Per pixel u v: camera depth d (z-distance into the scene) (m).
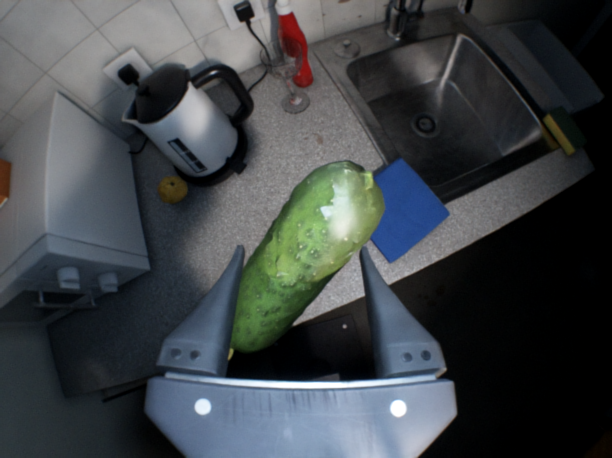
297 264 0.131
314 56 0.613
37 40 0.292
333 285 0.498
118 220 0.487
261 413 0.079
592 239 1.198
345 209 0.118
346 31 0.618
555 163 0.478
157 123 0.380
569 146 0.454
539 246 1.256
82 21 0.320
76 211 0.376
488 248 1.303
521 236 1.284
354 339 1.302
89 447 0.510
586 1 0.592
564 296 1.175
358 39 0.606
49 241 0.302
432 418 0.077
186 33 0.464
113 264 0.434
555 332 1.146
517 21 0.707
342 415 0.079
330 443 0.072
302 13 0.526
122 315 0.546
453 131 0.701
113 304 0.555
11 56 0.278
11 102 0.353
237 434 0.073
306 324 1.361
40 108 0.376
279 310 0.144
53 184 0.336
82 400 0.581
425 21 0.597
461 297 1.277
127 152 0.601
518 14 0.670
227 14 0.451
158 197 0.590
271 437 0.073
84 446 0.498
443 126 0.708
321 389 0.086
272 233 0.143
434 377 0.100
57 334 0.566
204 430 0.073
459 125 0.702
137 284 0.555
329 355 1.302
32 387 0.447
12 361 0.424
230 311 0.123
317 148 0.557
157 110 0.368
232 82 0.426
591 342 1.082
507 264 1.270
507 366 1.162
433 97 0.731
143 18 0.385
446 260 1.326
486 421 1.115
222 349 0.108
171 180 0.520
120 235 0.478
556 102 0.667
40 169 0.331
